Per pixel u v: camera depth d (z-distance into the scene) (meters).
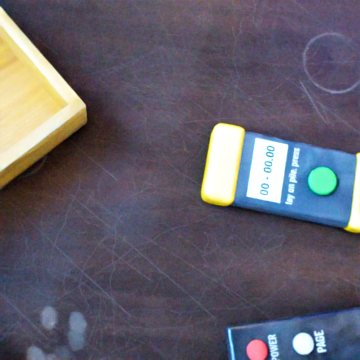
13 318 0.516
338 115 0.594
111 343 0.521
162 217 0.550
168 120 0.571
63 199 0.543
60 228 0.537
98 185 0.550
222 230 0.554
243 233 0.556
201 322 0.534
